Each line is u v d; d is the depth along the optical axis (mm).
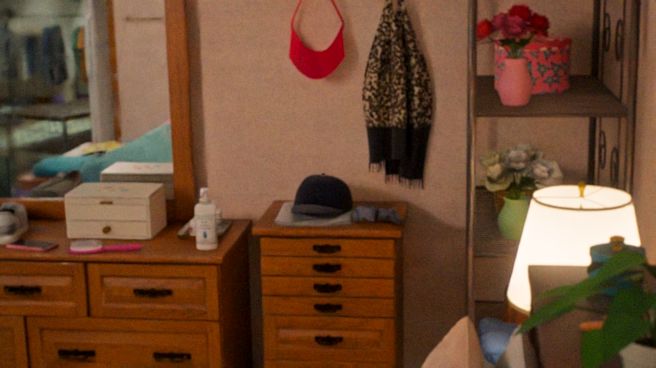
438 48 3450
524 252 2162
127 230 3395
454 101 3481
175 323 3287
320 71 3449
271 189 3628
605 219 2069
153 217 3414
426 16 3433
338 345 3326
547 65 2908
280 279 3295
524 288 2144
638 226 2624
